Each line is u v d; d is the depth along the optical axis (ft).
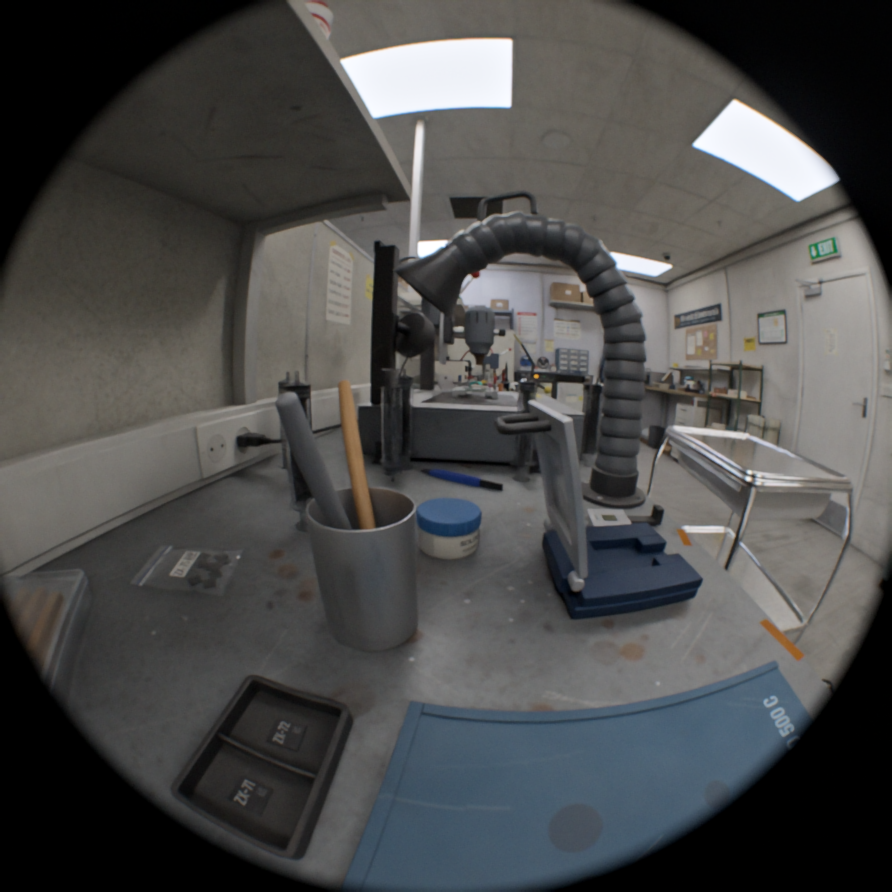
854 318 2.591
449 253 1.023
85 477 0.528
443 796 0.194
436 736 0.287
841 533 3.085
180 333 1.053
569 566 0.589
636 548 0.692
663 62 1.580
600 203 7.273
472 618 0.553
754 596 1.697
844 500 3.191
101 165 0.345
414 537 0.482
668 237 8.139
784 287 5.139
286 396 0.285
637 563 0.626
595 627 0.492
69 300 0.465
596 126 3.933
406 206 8.808
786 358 5.669
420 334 1.545
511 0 1.252
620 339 0.996
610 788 0.167
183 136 0.456
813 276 3.742
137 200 0.599
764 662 0.254
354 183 1.055
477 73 2.993
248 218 1.188
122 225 0.583
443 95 3.659
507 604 0.591
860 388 2.741
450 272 1.034
